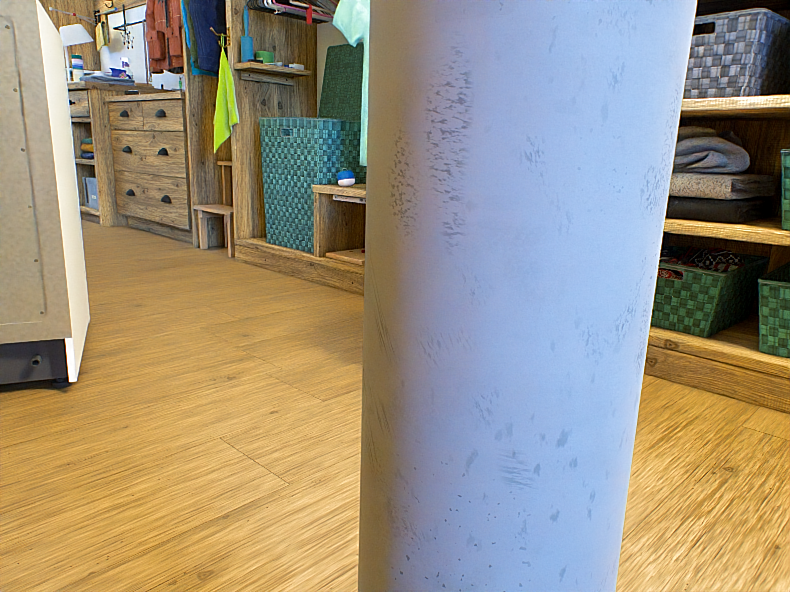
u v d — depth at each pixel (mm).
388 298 237
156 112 3306
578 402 222
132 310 2043
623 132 202
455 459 229
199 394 1383
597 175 202
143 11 4210
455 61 199
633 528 945
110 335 1777
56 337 1328
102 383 1429
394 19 214
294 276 2642
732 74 1399
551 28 189
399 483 246
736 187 1484
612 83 196
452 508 234
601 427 230
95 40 4757
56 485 1009
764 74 1435
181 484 1021
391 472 249
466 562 237
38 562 829
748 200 1574
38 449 1122
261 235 2998
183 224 3327
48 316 1312
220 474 1055
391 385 242
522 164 199
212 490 1006
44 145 1238
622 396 234
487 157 201
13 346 1330
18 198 1246
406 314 229
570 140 197
